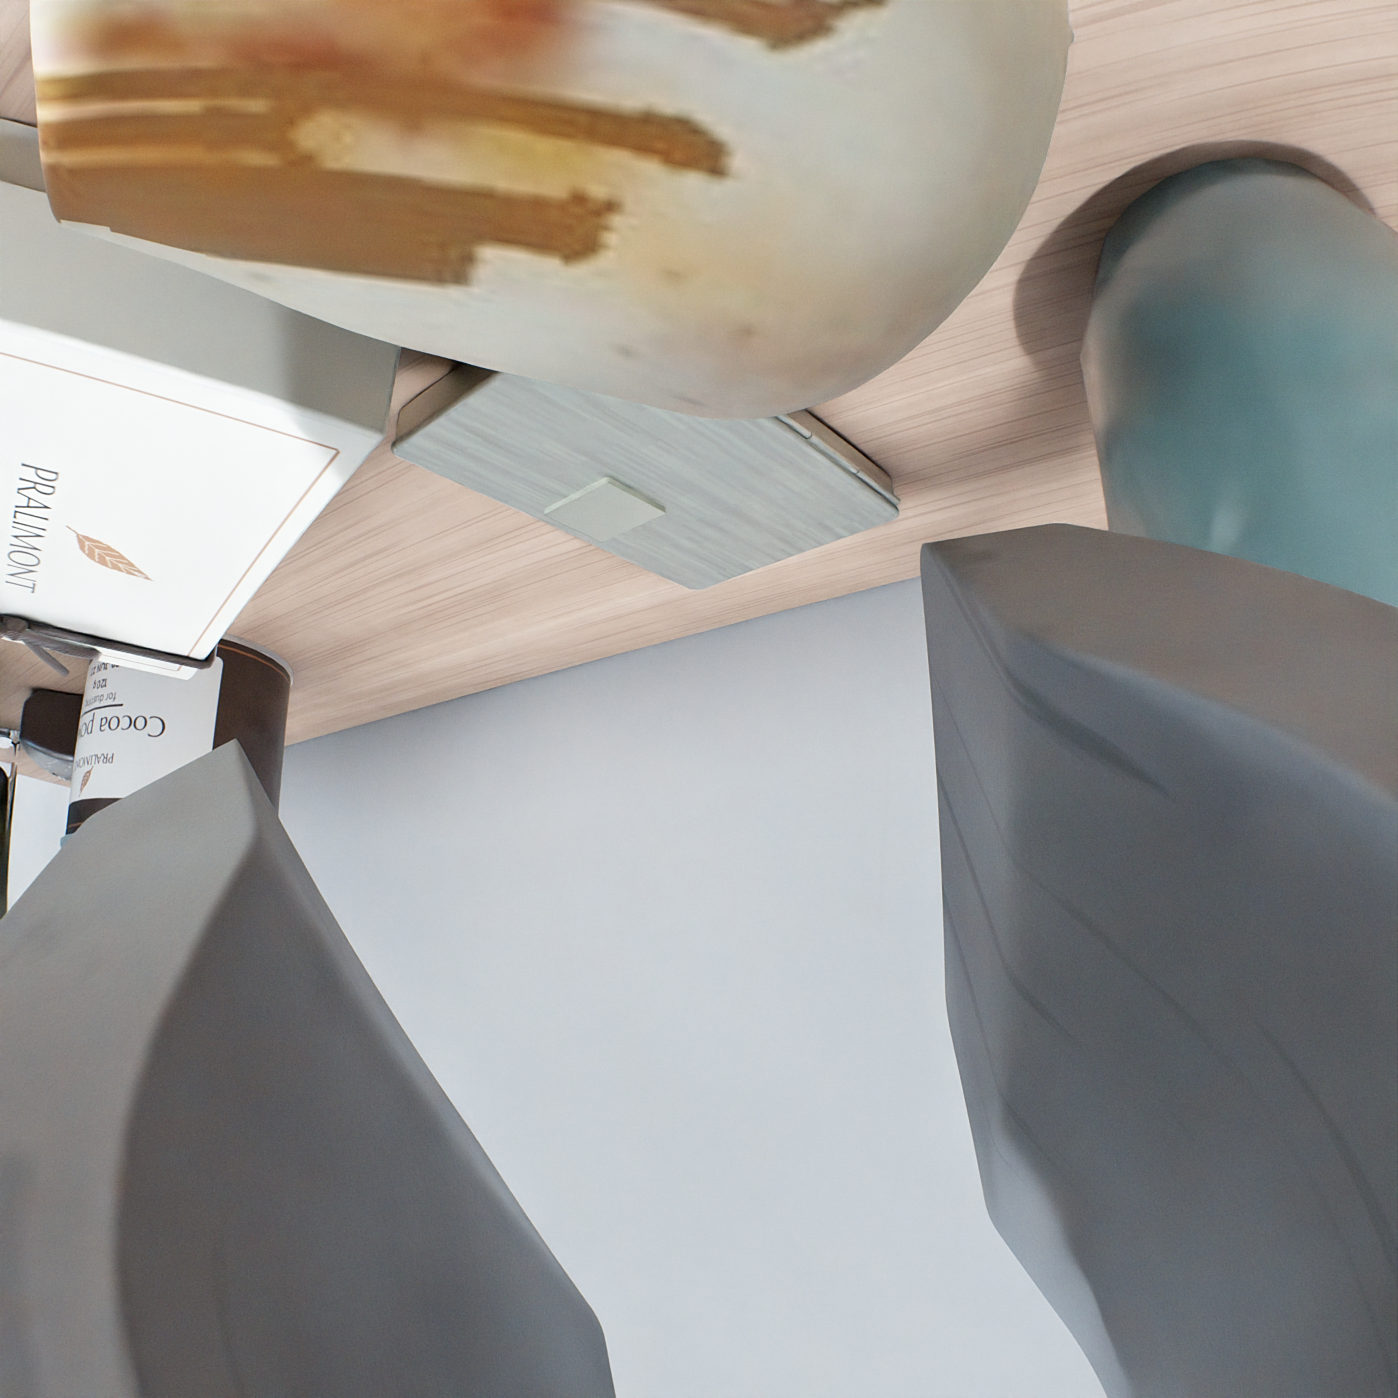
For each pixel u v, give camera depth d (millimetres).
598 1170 278
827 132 50
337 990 53
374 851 370
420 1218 53
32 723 327
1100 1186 63
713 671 304
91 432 119
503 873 330
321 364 124
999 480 218
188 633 191
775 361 65
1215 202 113
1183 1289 53
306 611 279
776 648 293
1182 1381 53
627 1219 268
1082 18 99
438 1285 52
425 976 338
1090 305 143
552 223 55
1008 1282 205
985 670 60
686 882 289
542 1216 284
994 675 57
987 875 70
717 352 65
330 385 125
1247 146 115
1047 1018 63
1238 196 111
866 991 249
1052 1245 75
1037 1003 64
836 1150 241
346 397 126
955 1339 206
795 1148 247
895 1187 229
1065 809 52
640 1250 262
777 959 266
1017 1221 82
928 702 262
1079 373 177
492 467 191
